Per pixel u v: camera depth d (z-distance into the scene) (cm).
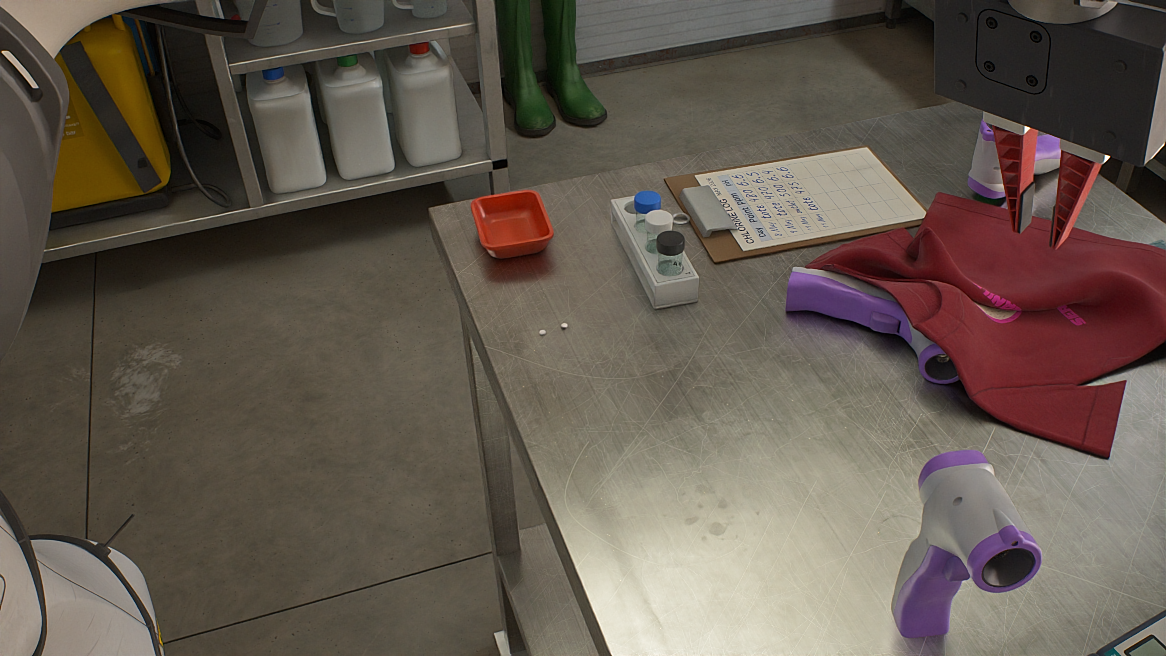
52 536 52.0
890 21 330.8
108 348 221.2
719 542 79.1
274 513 185.7
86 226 226.4
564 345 96.7
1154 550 77.3
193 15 31.4
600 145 280.0
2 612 37.3
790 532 79.6
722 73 310.3
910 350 95.1
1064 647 71.3
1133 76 48.7
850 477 83.7
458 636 165.7
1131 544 77.8
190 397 209.1
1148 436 86.2
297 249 247.0
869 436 87.1
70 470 194.5
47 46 26.7
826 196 113.8
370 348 219.3
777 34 324.8
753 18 318.7
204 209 230.2
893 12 327.8
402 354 217.6
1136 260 101.5
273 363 216.3
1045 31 50.7
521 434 88.2
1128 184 249.4
